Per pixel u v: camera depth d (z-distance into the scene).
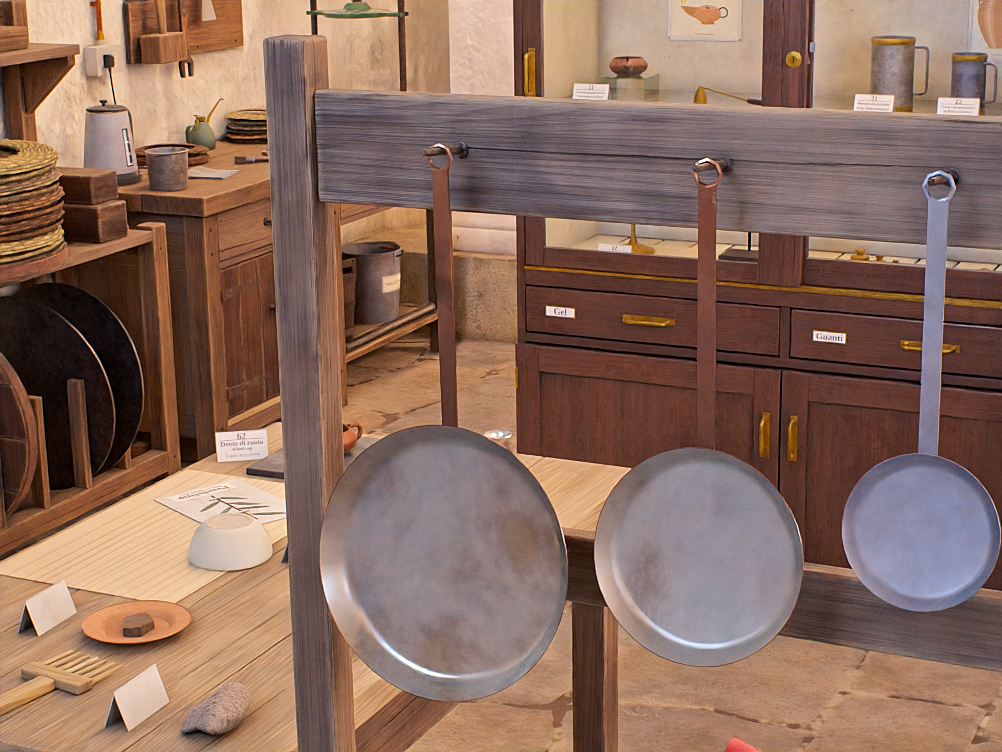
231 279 5.469
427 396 6.246
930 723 3.852
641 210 1.708
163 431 5.368
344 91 1.814
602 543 1.747
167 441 5.373
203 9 6.066
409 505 1.859
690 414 4.270
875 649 1.714
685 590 1.730
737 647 1.705
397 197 1.814
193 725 2.147
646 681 4.072
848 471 4.139
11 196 4.573
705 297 1.654
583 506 2.891
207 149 5.854
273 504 2.911
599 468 3.068
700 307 1.659
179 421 5.531
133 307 5.501
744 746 2.567
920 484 1.621
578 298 4.334
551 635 1.778
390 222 7.490
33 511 4.898
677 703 3.970
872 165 1.606
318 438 1.911
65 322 4.969
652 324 4.230
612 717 3.132
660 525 1.737
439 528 1.847
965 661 1.679
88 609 2.525
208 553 2.650
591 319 4.333
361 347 6.235
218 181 5.508
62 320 4.971
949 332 3.978
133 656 2.373
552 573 1.794
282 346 1.902
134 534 2.798
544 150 1.735
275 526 2.822
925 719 3.870
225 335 5.469
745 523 1.702
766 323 4.150
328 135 1.830
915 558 1.627
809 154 1.627
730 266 4.155
